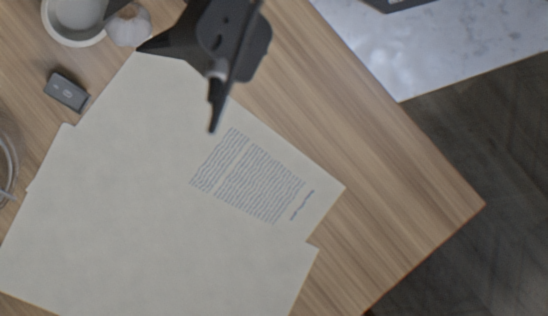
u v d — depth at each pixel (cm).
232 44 19.0
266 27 20.2
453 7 53.8
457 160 117.7
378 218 44.4
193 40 18.5
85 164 44.4
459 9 53.8
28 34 45.0
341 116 44.7
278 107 44.7
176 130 44.5
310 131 44.6
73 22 44.5
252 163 44.5
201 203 44.3
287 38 44.9
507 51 53.6
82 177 44.4
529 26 53.7
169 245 44.2
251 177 44.4
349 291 44.1
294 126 44.7
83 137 44.4
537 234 117.1
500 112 118.1
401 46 53.7
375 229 44.3
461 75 53.5
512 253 116.9
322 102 44.7
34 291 43.4
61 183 44.4
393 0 52.9
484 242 117.0
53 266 44.2
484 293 116.6
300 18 45.0
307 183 44.4
